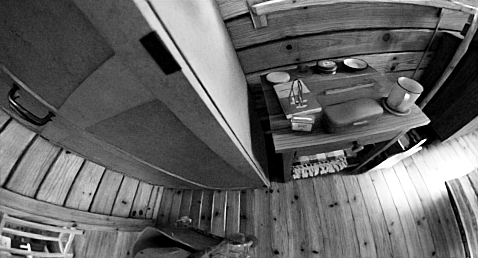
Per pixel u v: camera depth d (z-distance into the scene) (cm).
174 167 45.8
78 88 14.4
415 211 36.9
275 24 43.2
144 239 44.7
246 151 34.3
